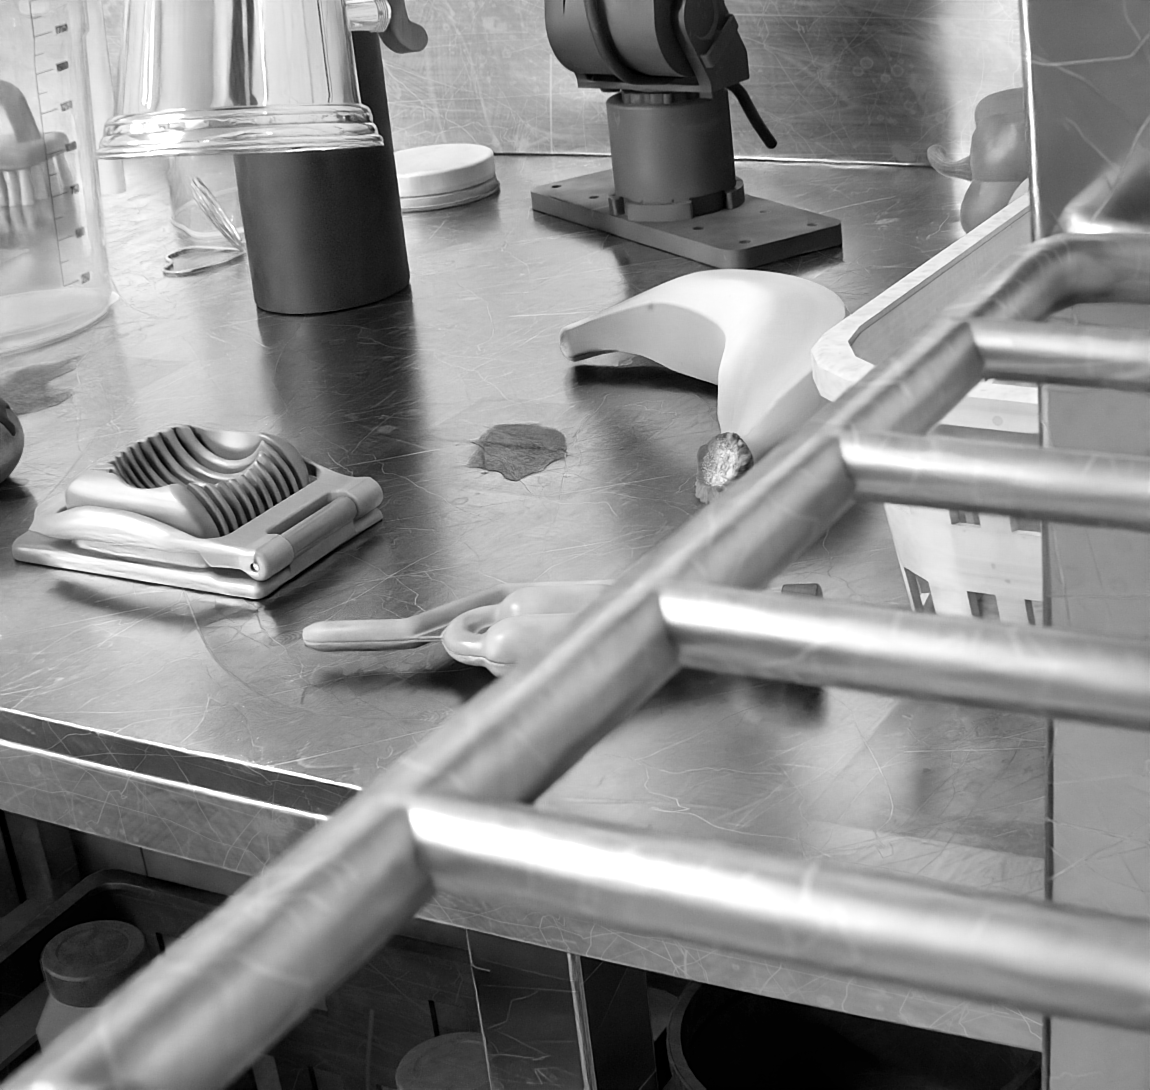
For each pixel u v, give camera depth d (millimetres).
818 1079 1304
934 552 565
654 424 821
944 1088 1286
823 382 557
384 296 1024
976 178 981
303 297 1012
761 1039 1280
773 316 768
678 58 1022
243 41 759
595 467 785
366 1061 1366
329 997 1358
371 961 1325
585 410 844
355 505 743
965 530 554
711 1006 1248
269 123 760
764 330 759
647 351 874
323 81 777
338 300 1012
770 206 1074
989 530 550
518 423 838
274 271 1013
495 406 860
